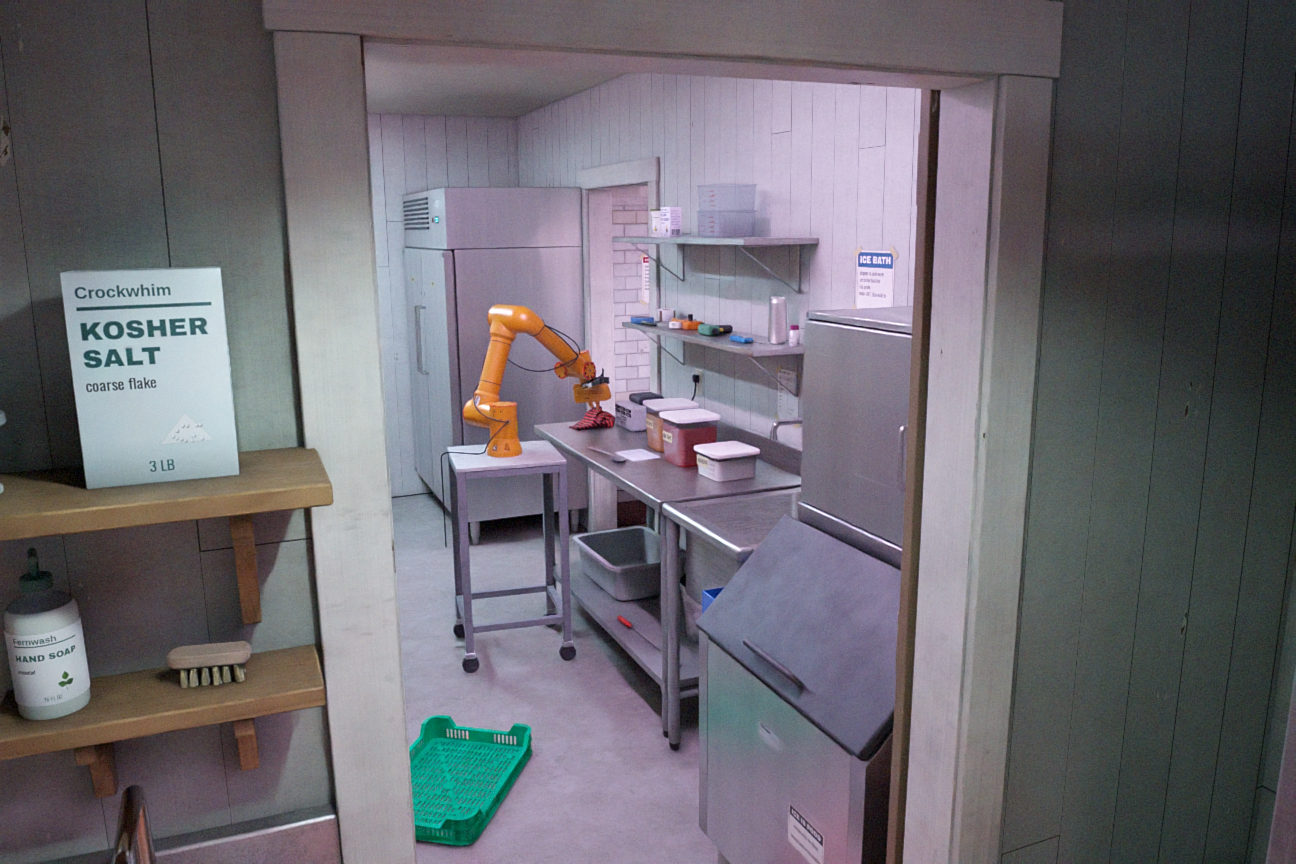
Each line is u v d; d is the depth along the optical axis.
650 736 3.570
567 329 5.683
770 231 3.736
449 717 3.529
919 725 1.764
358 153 1.117
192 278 0.982
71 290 0.942
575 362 4.347
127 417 0.981
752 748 2.420
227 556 1.162
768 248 3.761
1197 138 1.636
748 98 3.796
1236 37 1.630
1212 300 1.720
